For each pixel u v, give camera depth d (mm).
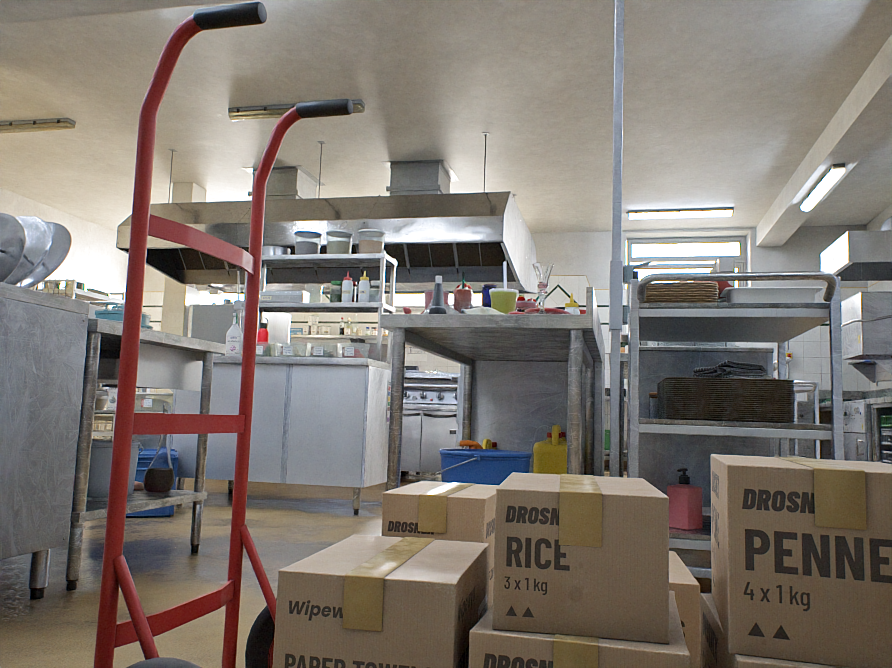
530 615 860
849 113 5866
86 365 2431
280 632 904
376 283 4833
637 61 5450
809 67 5470
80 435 2407
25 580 2484
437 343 2723
